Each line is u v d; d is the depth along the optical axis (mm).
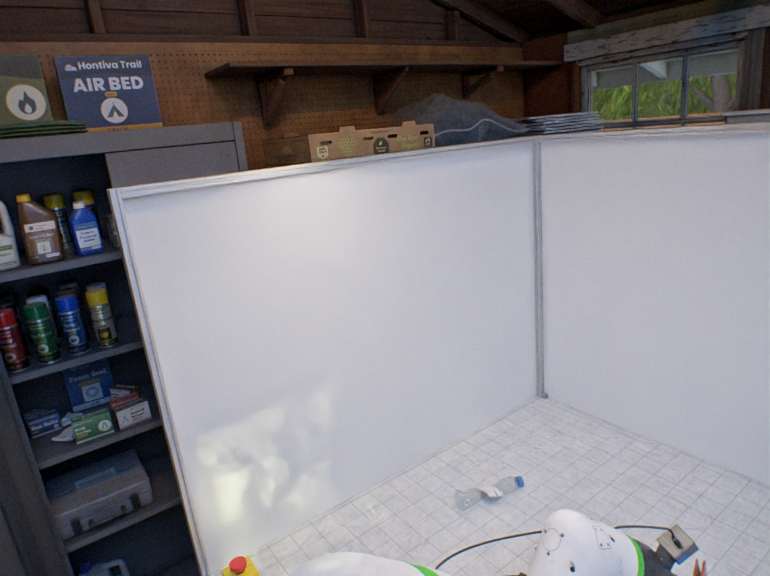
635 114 2826
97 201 2014
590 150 1604
